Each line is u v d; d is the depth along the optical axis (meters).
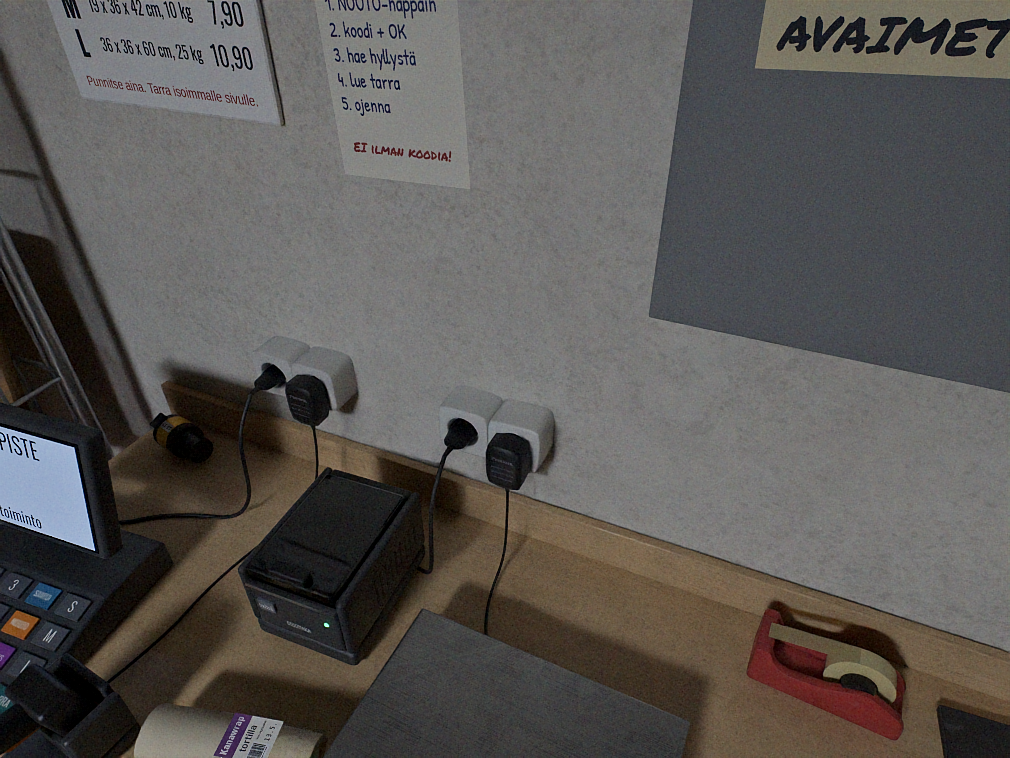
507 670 0.674
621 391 0.703
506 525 0.802
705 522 0.755
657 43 0.508
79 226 0.942
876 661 0.656
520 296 0.690
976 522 0.615
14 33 0.787
